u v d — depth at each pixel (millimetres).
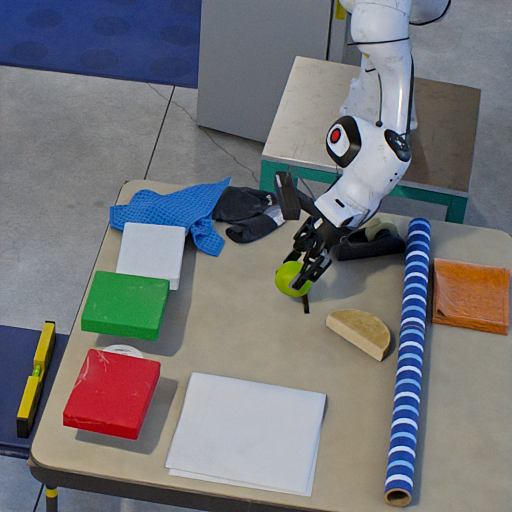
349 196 2562
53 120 4553
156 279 2652
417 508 2335
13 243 4070
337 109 3279
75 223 4133
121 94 4661
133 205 2976
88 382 2474
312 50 4117
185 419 2523
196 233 2888
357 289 2784
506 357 2613
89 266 3980
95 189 4259
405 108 2650
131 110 4586
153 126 4511
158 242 2801
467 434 2463
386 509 2338
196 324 2721
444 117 3246
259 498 2375
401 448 2383
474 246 2877
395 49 2603
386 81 2673
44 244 4062
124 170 4330
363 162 2540
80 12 5052
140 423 2408
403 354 2574
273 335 2689
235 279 2821
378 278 2808
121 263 2754
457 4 5108
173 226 2839
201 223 2932
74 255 4020
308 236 2665
